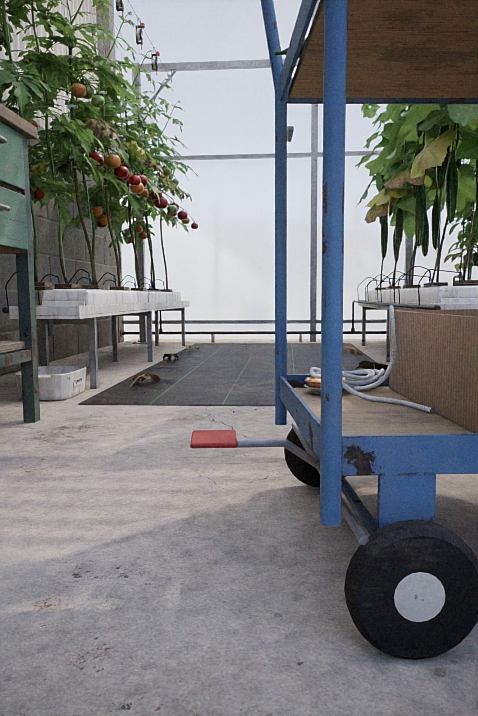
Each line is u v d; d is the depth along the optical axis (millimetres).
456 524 936
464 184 2796
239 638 629
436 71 898
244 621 662
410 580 574
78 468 1253
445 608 579
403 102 1026
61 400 2079
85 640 629
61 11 3624
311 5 682
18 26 2300
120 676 569
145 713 519
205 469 1238
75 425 1672
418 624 580
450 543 573
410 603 575
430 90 980
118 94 2857
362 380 1030
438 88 971
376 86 957
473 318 698
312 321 4625
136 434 1557
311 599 708
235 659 594
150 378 2599
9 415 1823
